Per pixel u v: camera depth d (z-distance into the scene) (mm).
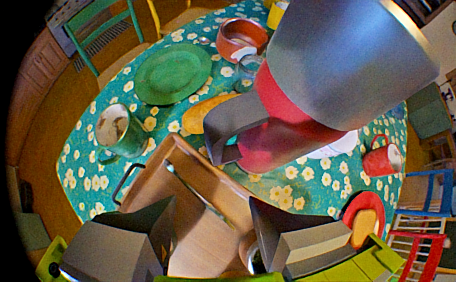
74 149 202
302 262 58
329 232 65
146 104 282
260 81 98
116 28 1073
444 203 424
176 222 241
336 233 64
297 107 86
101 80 520
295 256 56
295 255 56
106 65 960
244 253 194
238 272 232
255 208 105
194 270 223
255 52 304
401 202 1405
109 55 989
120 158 243
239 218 270
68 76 766
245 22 308
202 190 267
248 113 99
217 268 235
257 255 237
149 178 246
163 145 243
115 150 178
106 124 188
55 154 611
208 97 319
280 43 64
